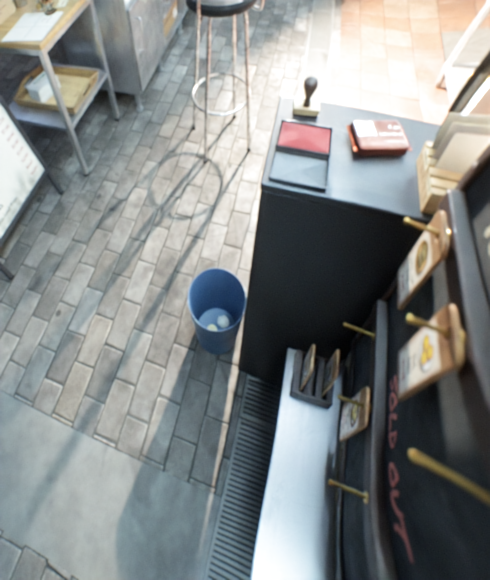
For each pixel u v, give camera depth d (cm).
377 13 288.3
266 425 134.7
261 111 232.9
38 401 148.2
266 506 80.2
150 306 166.4
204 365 149.4
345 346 99.3
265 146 215.5
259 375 140.4
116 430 139.4
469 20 265.3
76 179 217.0
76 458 134.9
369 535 51.3
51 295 175.2
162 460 132.2
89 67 232.4
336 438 86.2
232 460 129.6
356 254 71.1
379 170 65.5
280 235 75.4
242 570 112.1
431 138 68.6
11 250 193.1
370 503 52.4
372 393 61.4
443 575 41.8
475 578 38.5
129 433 138.4
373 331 67.7
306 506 79.2
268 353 121.8
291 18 293.7
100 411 143.7
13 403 148.4
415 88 231.4
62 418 143.9
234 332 135.3
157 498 125.2
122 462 132.9
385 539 50.3
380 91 232.7
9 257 190.5
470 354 35.8
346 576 63.8
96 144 232.4
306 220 69.4
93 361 155.2
